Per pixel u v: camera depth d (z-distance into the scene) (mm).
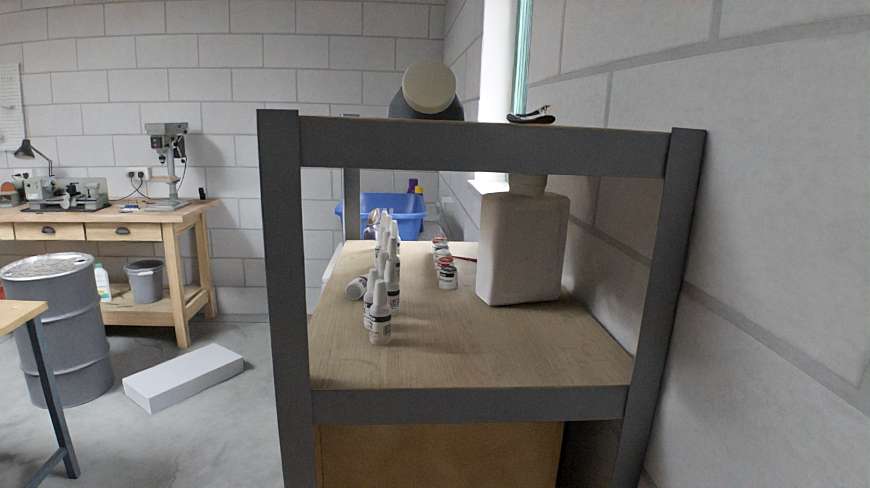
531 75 1020
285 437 472
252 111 3247
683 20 455
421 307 673
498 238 653
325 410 470
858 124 264
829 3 277
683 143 421
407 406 476
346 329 594
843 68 273
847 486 262
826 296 291
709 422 411
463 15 2185
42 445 2031
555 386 486
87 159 3225
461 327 614
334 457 574
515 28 1666
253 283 3594
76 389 2347
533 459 600
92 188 2866
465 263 889
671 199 435
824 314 293
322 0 3086
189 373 2595
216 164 3325
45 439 2074
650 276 455
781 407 326
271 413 2455
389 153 405
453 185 2521
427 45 3225
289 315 435
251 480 1979
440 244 892
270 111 384
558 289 711
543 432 589
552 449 598
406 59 3240
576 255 748
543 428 587
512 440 589
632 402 495
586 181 714
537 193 658
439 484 599
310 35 3143
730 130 391
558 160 419
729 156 393
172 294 2963
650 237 527
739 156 380
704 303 429
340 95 3268
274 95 3230
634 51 561
